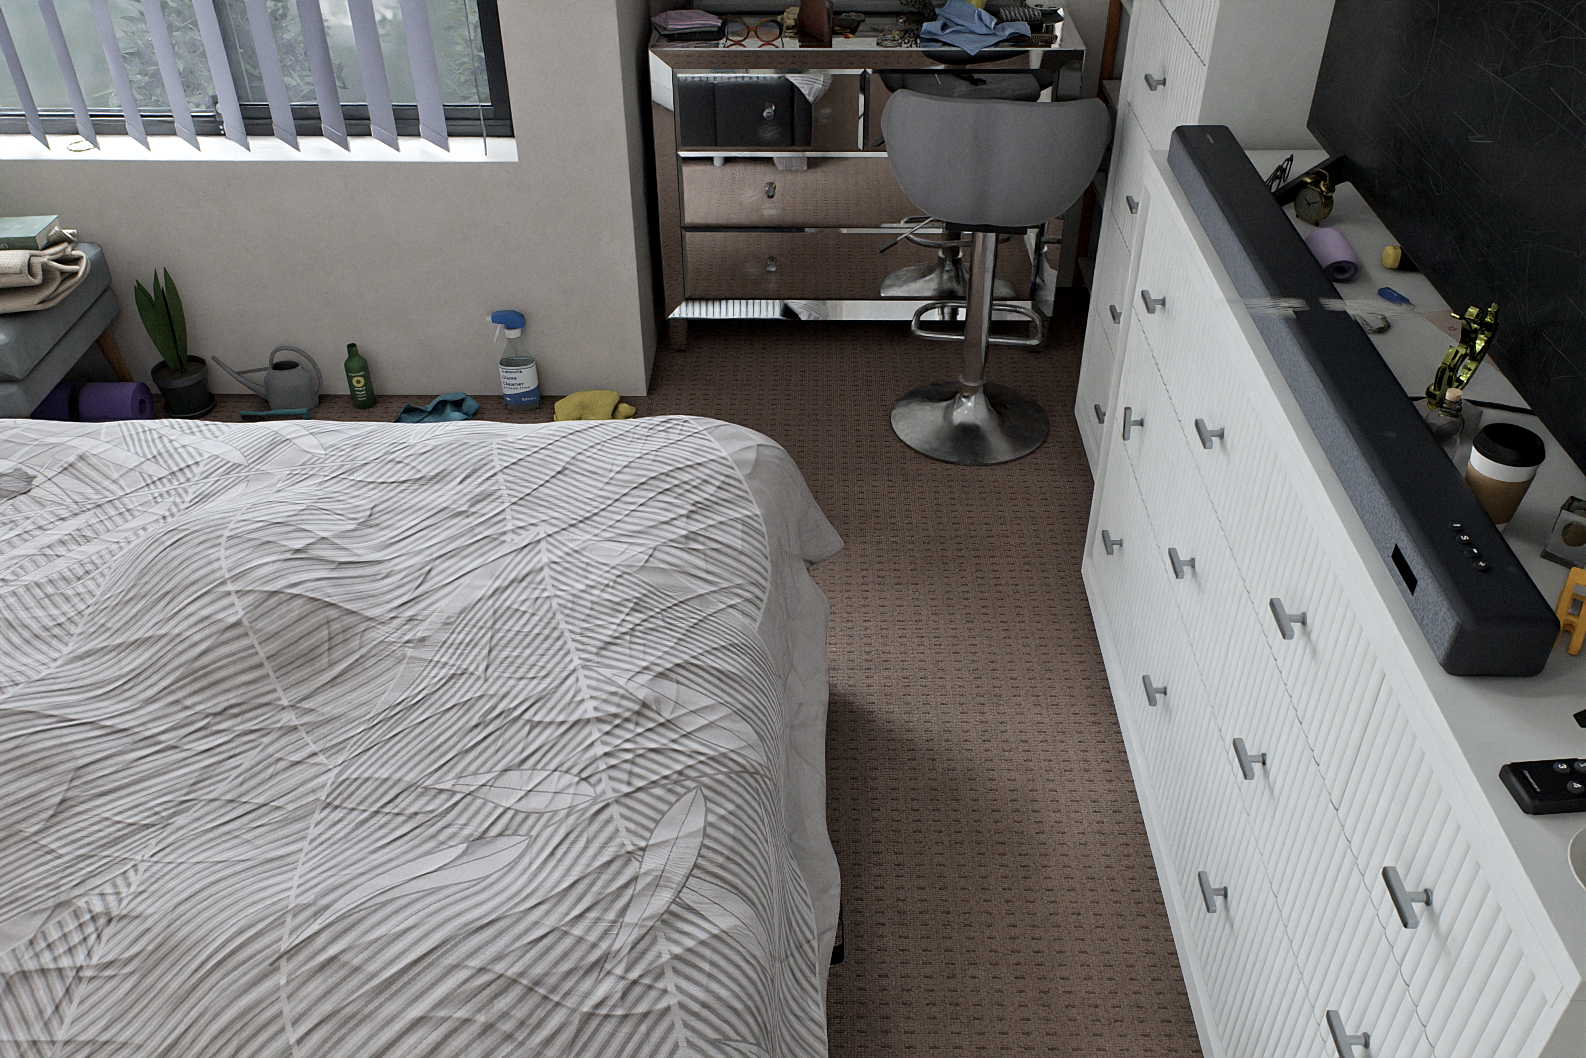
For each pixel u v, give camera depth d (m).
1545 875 1.066
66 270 2.966
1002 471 3.214
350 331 3.399
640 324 3.375
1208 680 1.954
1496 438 1.370
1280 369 1.662
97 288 3.211
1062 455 3.267
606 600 1.878
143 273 3.314
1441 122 1.715
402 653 1.799
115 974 1.393
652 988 1.400
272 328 3.398
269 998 1.334
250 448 2.182
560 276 3.300
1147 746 2.304
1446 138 1.701
